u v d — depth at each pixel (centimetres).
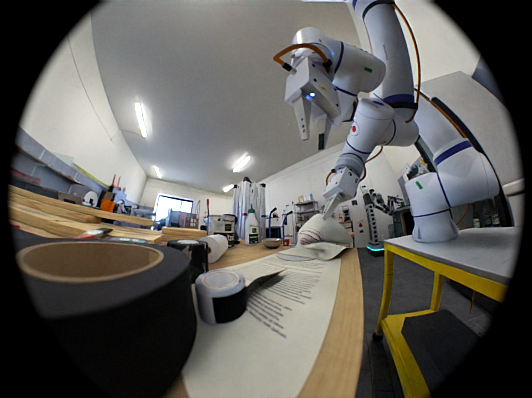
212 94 145.5
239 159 401.0
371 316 27.7
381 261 96.1
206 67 88.0
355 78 10.0
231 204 863.8
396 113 10.4
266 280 9.4
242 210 102.0
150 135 187.3
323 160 337.3
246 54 79.6
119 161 154.7
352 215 237.9
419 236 14.9
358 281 6.7
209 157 365.7
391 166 160.6
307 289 8.0
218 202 779.9
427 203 12.9
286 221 414.5
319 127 14.4
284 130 267.0
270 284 9.8
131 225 84.4
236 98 166.0
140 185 346.5
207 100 156.2
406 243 18.8
